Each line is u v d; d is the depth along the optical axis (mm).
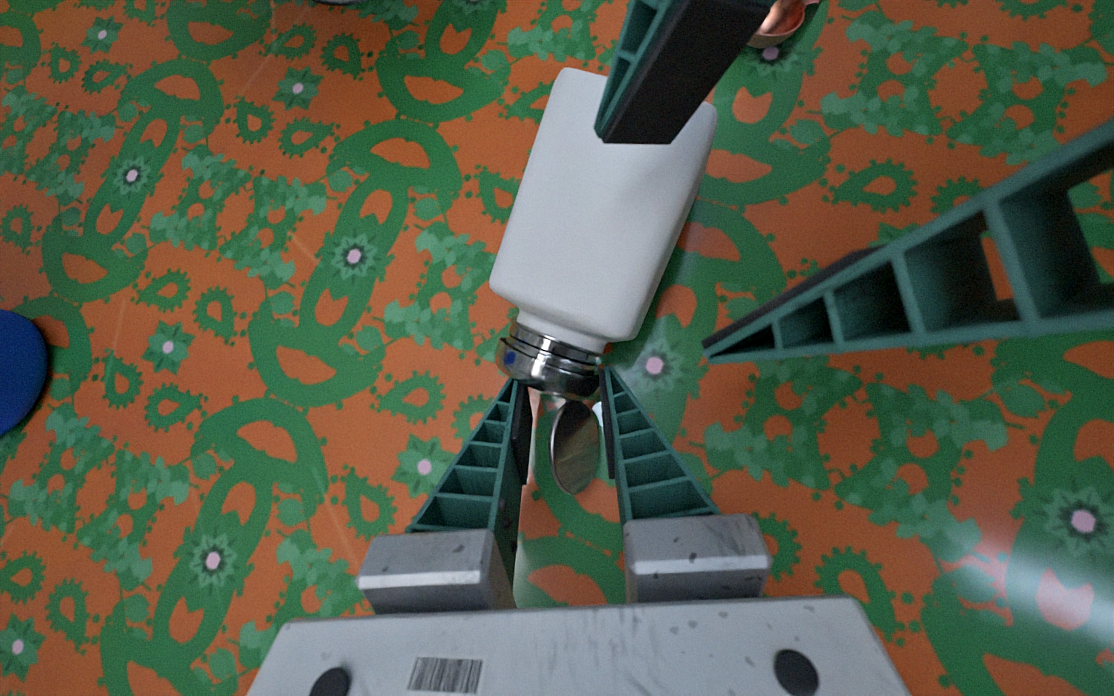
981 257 62
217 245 217
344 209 209
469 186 200
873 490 153
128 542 196
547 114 131
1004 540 145
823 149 177
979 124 169
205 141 230
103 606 192
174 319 213
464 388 184
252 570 184
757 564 81
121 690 184
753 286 172
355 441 187
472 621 78
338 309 200
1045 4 173
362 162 212
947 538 148
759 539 84
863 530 152
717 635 72
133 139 238
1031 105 168
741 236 176
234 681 177
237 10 243
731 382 167
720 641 71
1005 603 142
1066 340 152
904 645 144
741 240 176
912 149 172
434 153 206
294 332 201
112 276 224
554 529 168
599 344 148
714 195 181
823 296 63
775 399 164
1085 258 53
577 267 129
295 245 210
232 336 206
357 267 202
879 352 161
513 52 209
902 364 159
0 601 201
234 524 189
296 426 193
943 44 177
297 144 220
